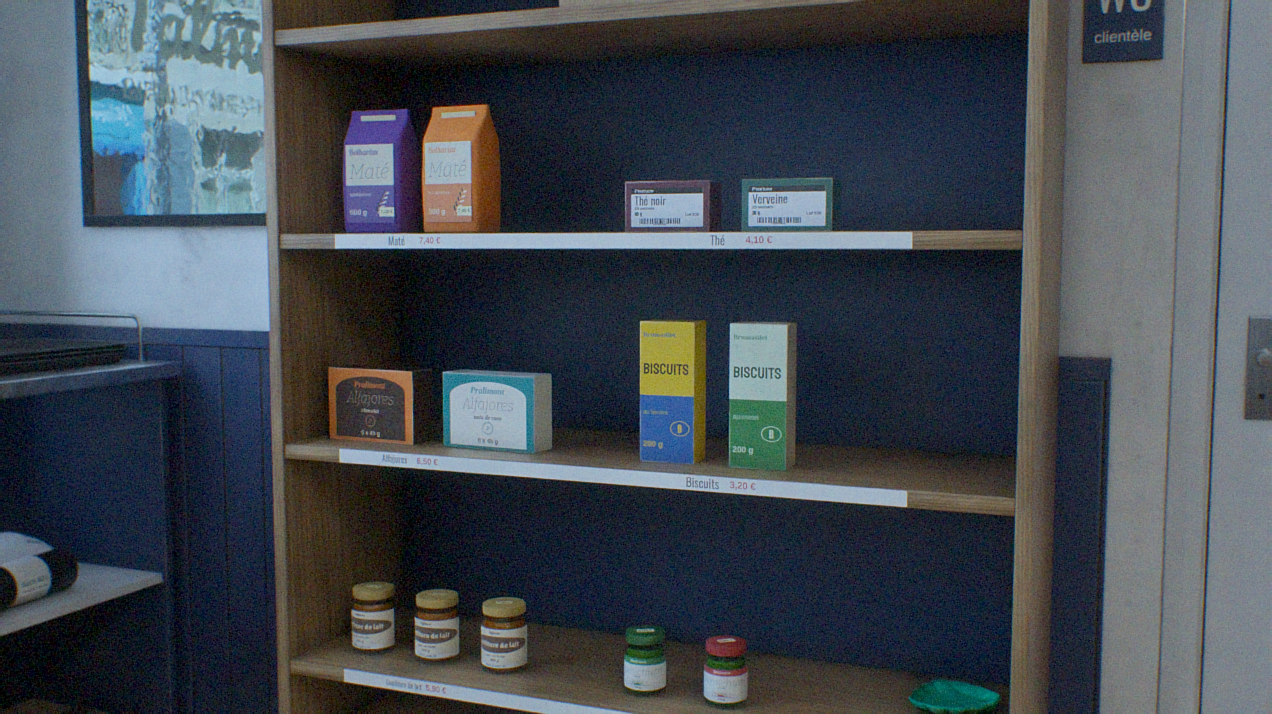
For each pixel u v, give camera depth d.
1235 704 1.869
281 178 2.017
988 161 1.911
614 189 2.152
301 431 2.087
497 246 1.865
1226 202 1.818
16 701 2.753
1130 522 1.889
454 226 1.966
